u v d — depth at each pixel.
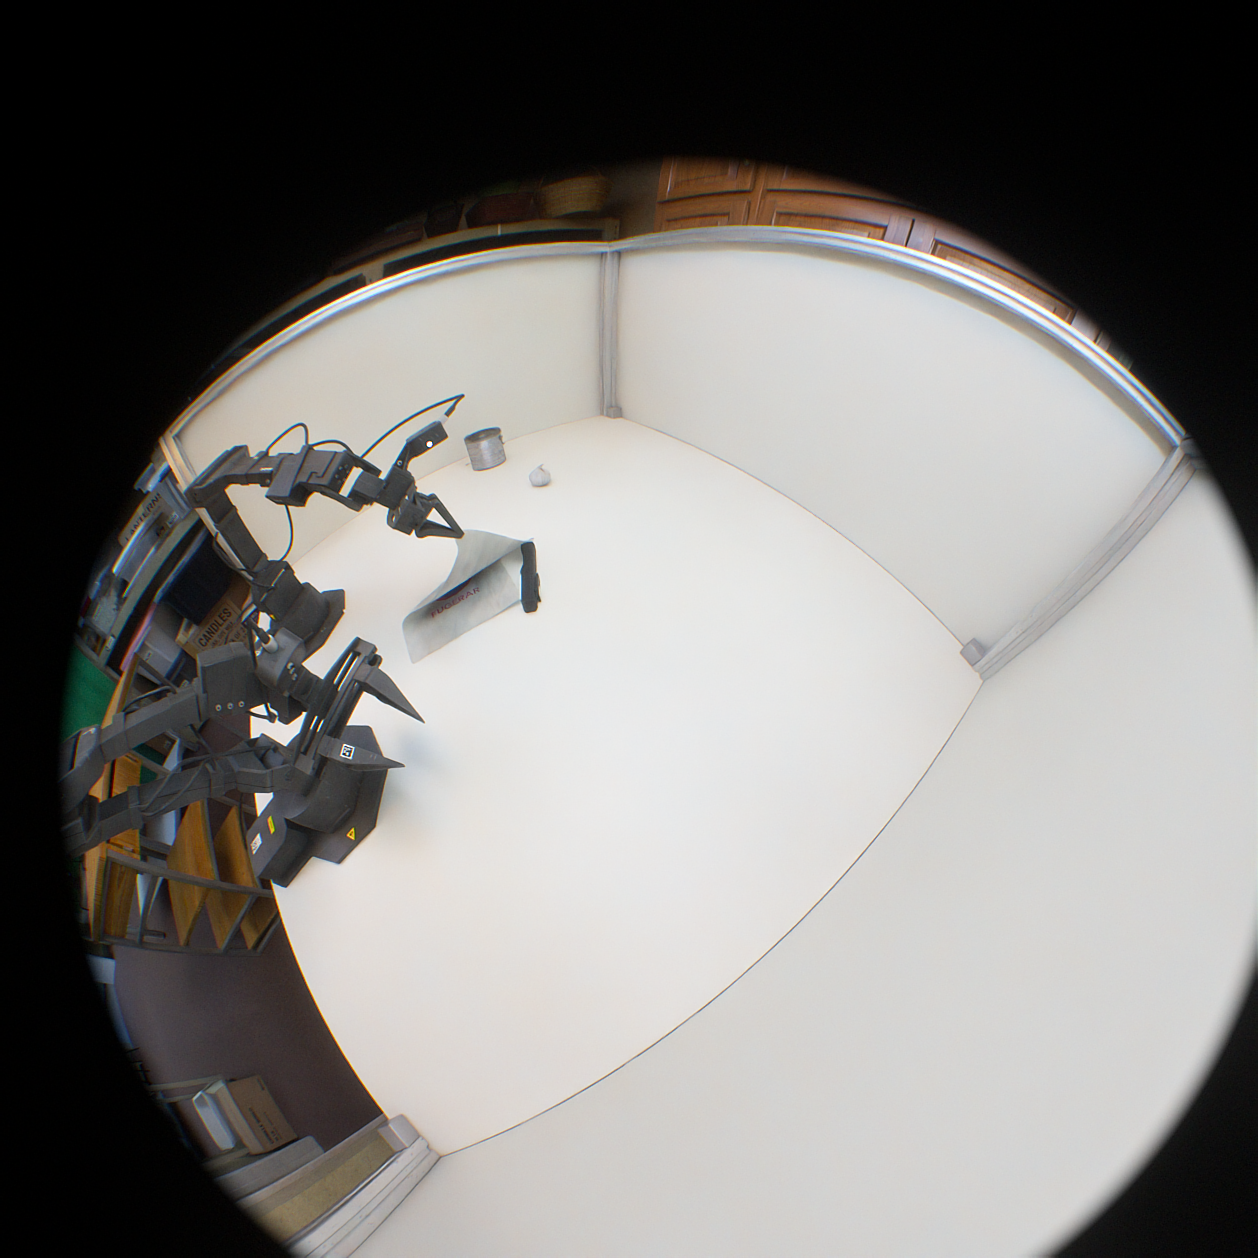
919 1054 0.106
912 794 0.442
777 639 0.519
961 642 0.581
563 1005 0.332
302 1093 0.576
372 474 0.237
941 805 0.328
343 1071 0.702
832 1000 0.201
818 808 0.432
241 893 0.614
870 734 0.477
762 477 0.703
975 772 0.310
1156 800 0.066
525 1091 0.287
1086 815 0.117
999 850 0.181
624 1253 0.063
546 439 0.758
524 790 0.409
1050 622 0.362
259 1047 0.584
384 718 0.423
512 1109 0.275
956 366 0.200
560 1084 0.297
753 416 0.578
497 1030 0.311
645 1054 0.312
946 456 0.355
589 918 0.368
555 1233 0.084
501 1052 0.302
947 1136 0.057
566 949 0.354
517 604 0.505
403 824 0.378
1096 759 0.131
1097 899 0.079
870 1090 0.107
